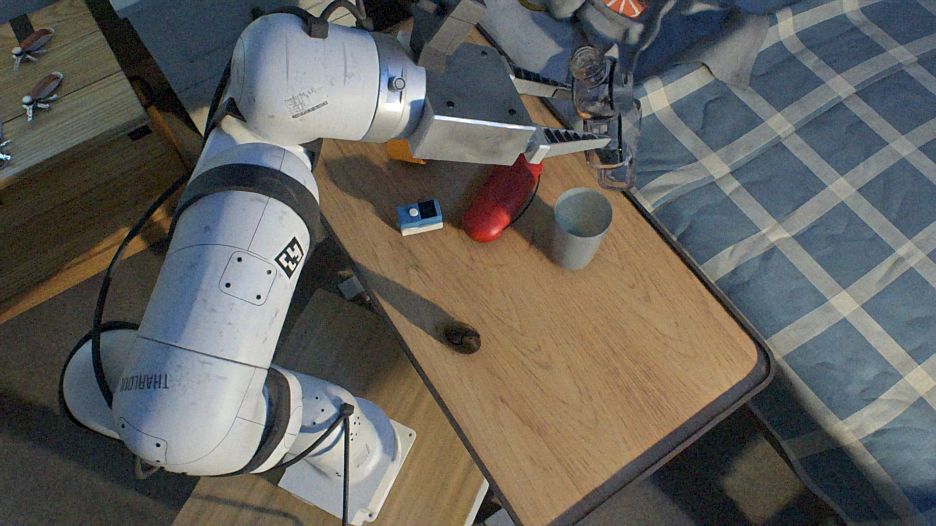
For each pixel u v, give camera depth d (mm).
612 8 1274
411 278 859
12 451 1478
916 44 1246
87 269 1601
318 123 424
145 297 1646
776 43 1238
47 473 1458
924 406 944
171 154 1544
